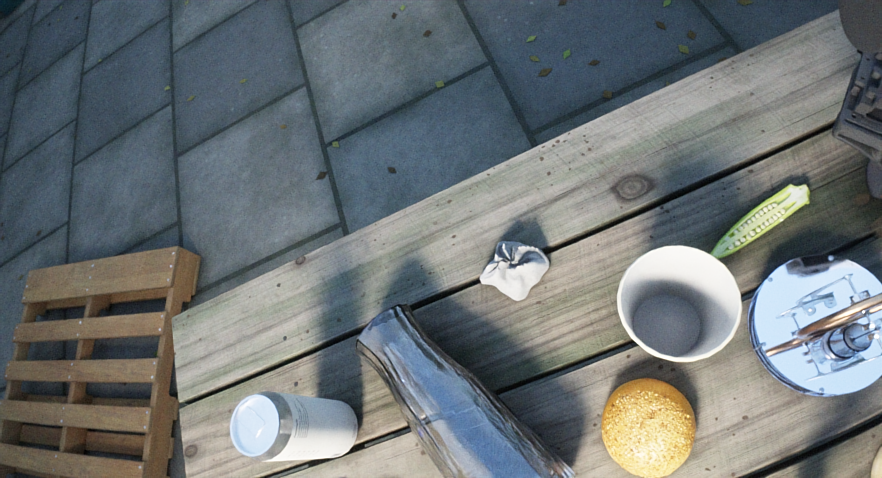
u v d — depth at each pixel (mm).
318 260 566
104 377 1451
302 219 1542
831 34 455
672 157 470
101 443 1484
